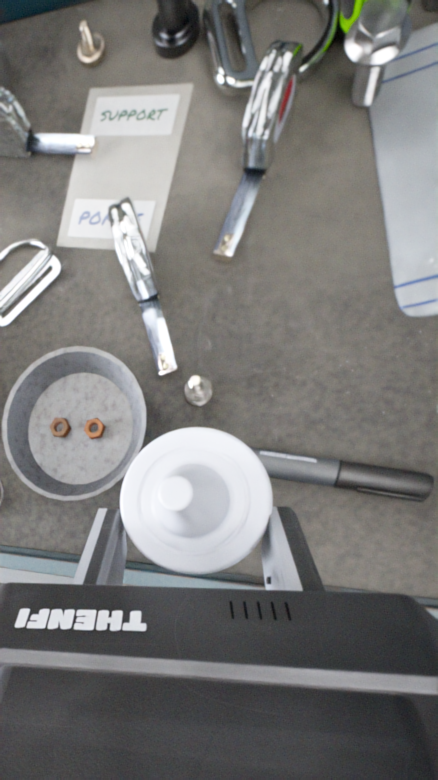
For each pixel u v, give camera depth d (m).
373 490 0.295
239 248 0.331
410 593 0.303
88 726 0.093
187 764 0.085
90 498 0.369
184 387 0.345
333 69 0.311
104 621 0.110
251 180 0.321
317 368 0.317
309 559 0.138
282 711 0.090
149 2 0.348
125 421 0.346
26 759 0.089
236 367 0.333
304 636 0.100
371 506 0.309
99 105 0.360
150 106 0.348
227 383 0.335
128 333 0.357
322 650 0.096
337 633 0.099
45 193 0.376
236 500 0.156
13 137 0.358
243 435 0.333
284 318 0.323
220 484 0.147
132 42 0.352
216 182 0.335
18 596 0.122
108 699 0.097
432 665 0.090
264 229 0.326
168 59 0.344
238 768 0.083
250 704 0.092
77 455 0.359
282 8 0.320
